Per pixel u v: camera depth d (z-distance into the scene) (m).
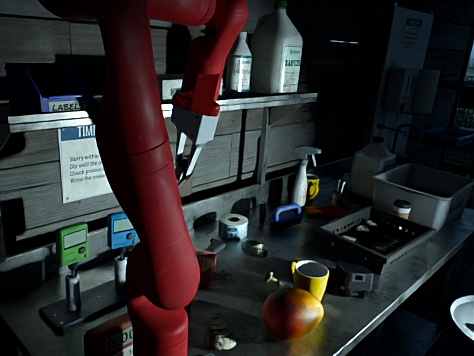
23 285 1.102
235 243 1.431
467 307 1.476
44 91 0.972
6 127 0.780
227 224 1.438
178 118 0.881
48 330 0.964
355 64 2.192
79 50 1.137
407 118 2.512
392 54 2.137
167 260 0.598
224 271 1.257
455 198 1.669
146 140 0.515
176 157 0.961
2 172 1.084
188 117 0.854
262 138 1.644
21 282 1.096
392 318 2.118
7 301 1.051
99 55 1.181
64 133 1.170
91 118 0.884
